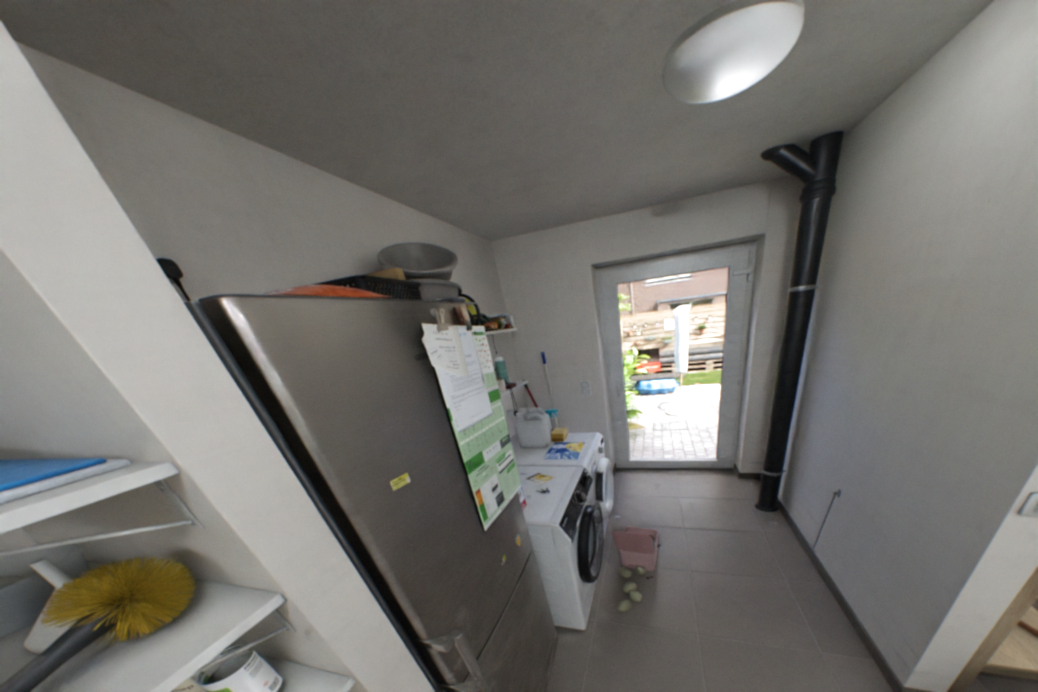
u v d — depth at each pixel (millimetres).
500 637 1011
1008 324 836
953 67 965
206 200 909
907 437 1185
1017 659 1144
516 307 2702
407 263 1488
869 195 1353
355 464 554
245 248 993
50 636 418
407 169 1305
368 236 1425
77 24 625
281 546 463
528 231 2372
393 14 684
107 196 324
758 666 1426
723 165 1660
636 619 1718
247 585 490
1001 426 860
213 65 747
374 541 590
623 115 1134
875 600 1389
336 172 1260
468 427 856
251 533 430
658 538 2091
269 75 792
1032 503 816
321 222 1224
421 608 698
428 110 984
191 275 875
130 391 334
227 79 788
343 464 534
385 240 1515
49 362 333
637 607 1787
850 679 1337
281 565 463
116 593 382
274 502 456
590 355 2744
